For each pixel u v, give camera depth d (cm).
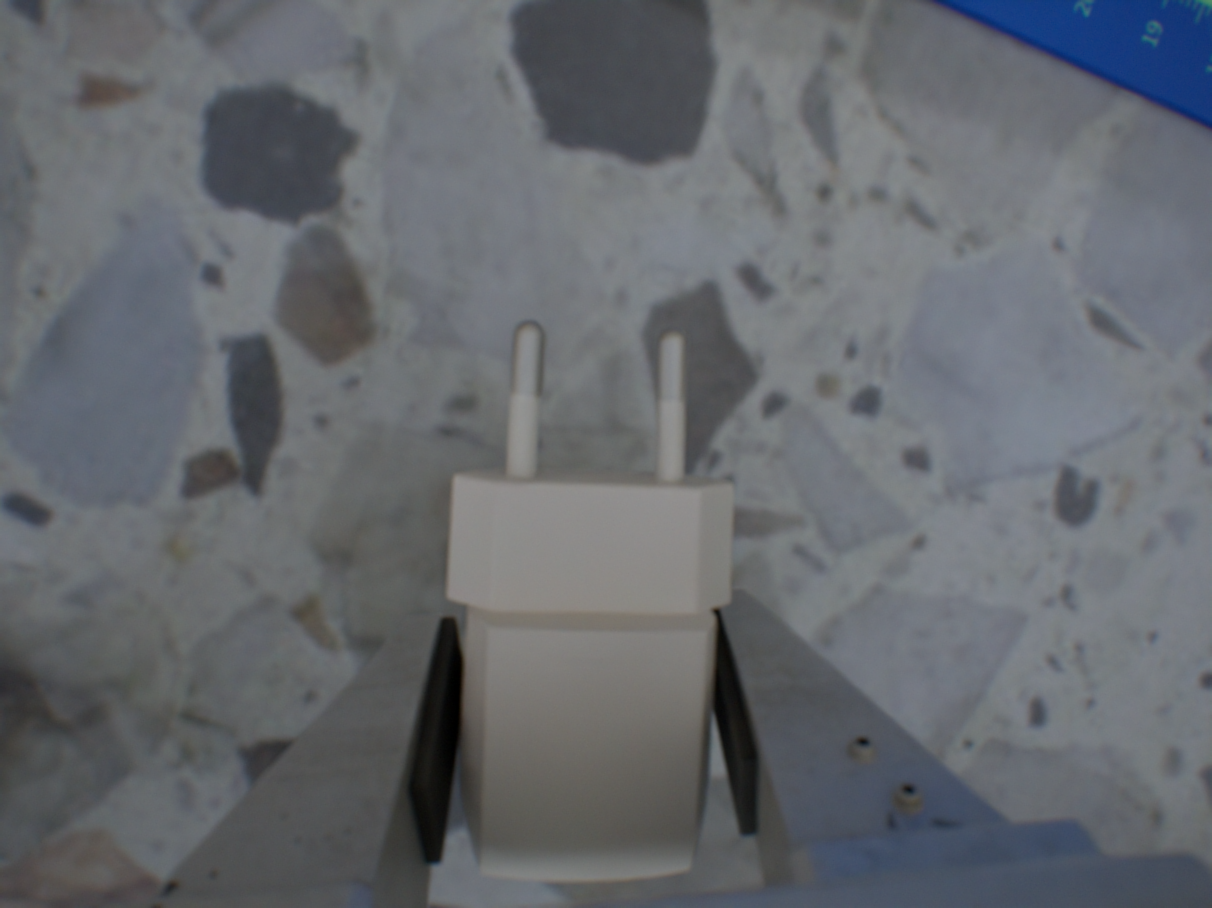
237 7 13.8
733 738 10.5
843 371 15.5
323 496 14.8
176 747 15.1
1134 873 5.8
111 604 14.7
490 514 10.9
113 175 13.9
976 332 15.7
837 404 15.5
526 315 14.8
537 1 14.2
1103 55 15.0
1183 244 15.9
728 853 16.4
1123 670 16.8
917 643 16.3
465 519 11.2
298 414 14.6
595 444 15.2
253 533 14.8
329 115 14.1
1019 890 5.7
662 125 14.7
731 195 14.9
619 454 15.3
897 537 16.0
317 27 13.9
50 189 13.8
